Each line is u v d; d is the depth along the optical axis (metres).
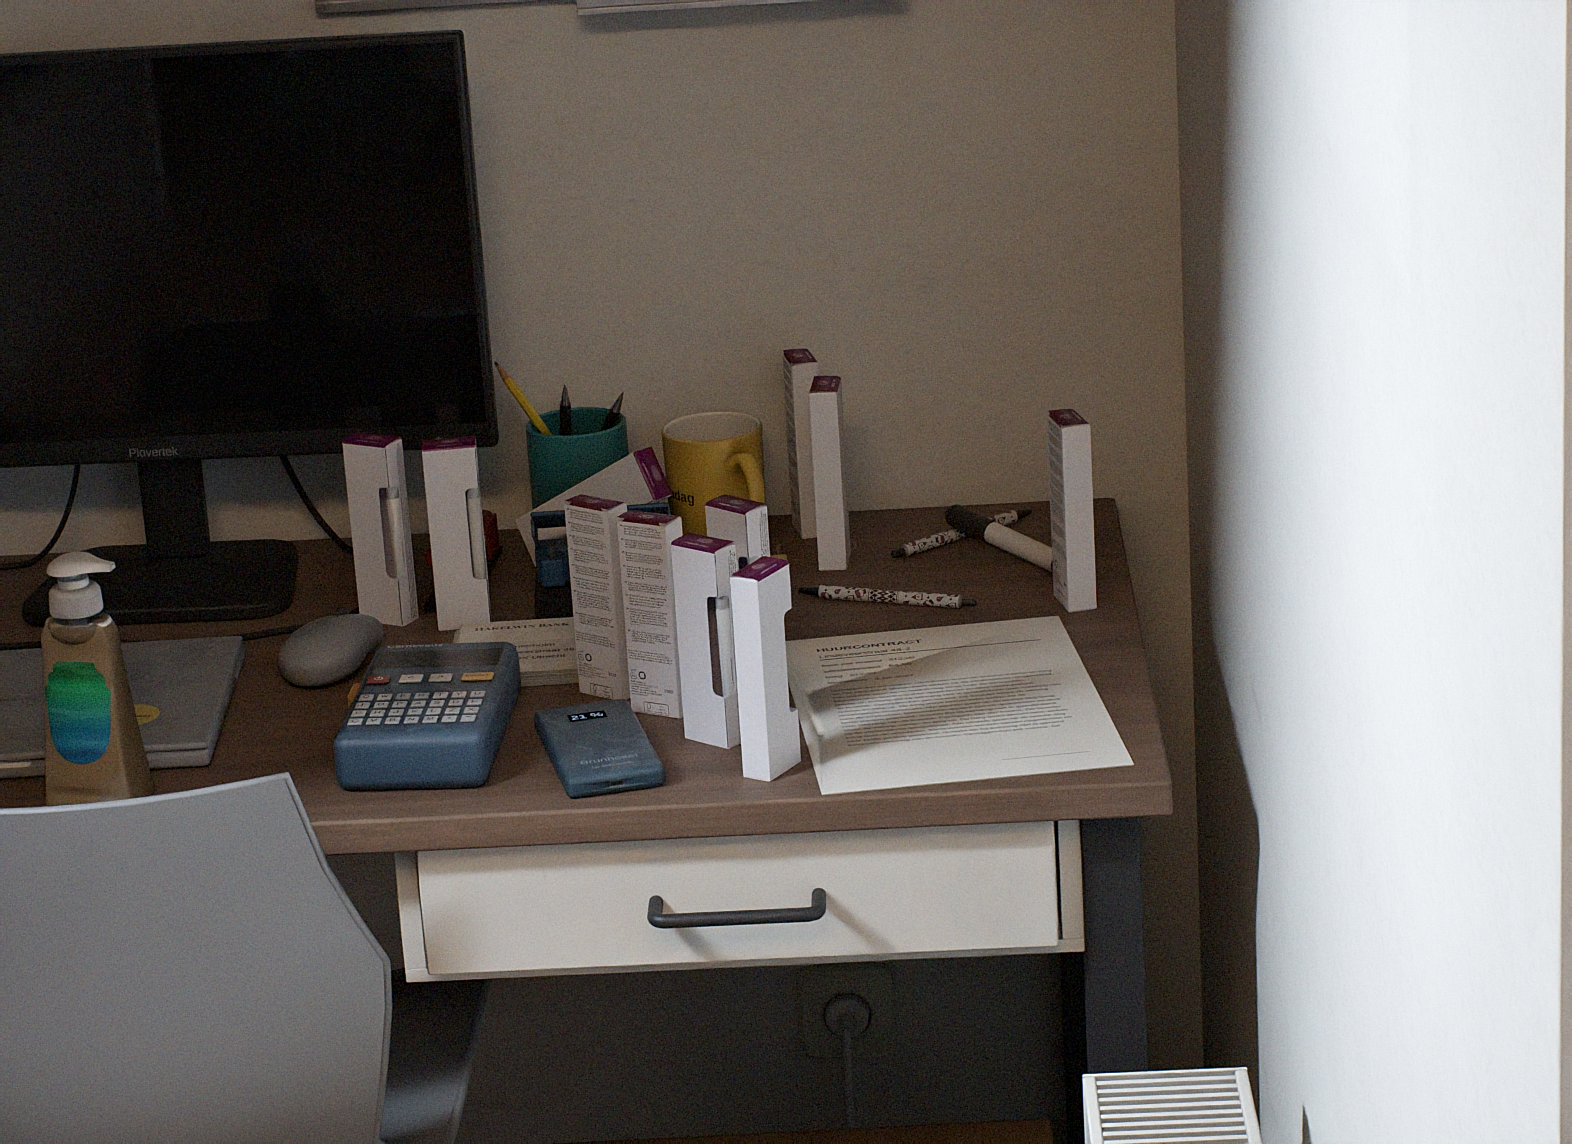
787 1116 3.335
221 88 2.935
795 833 2.608
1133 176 3.058
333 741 2.739
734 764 2.648
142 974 2.554
